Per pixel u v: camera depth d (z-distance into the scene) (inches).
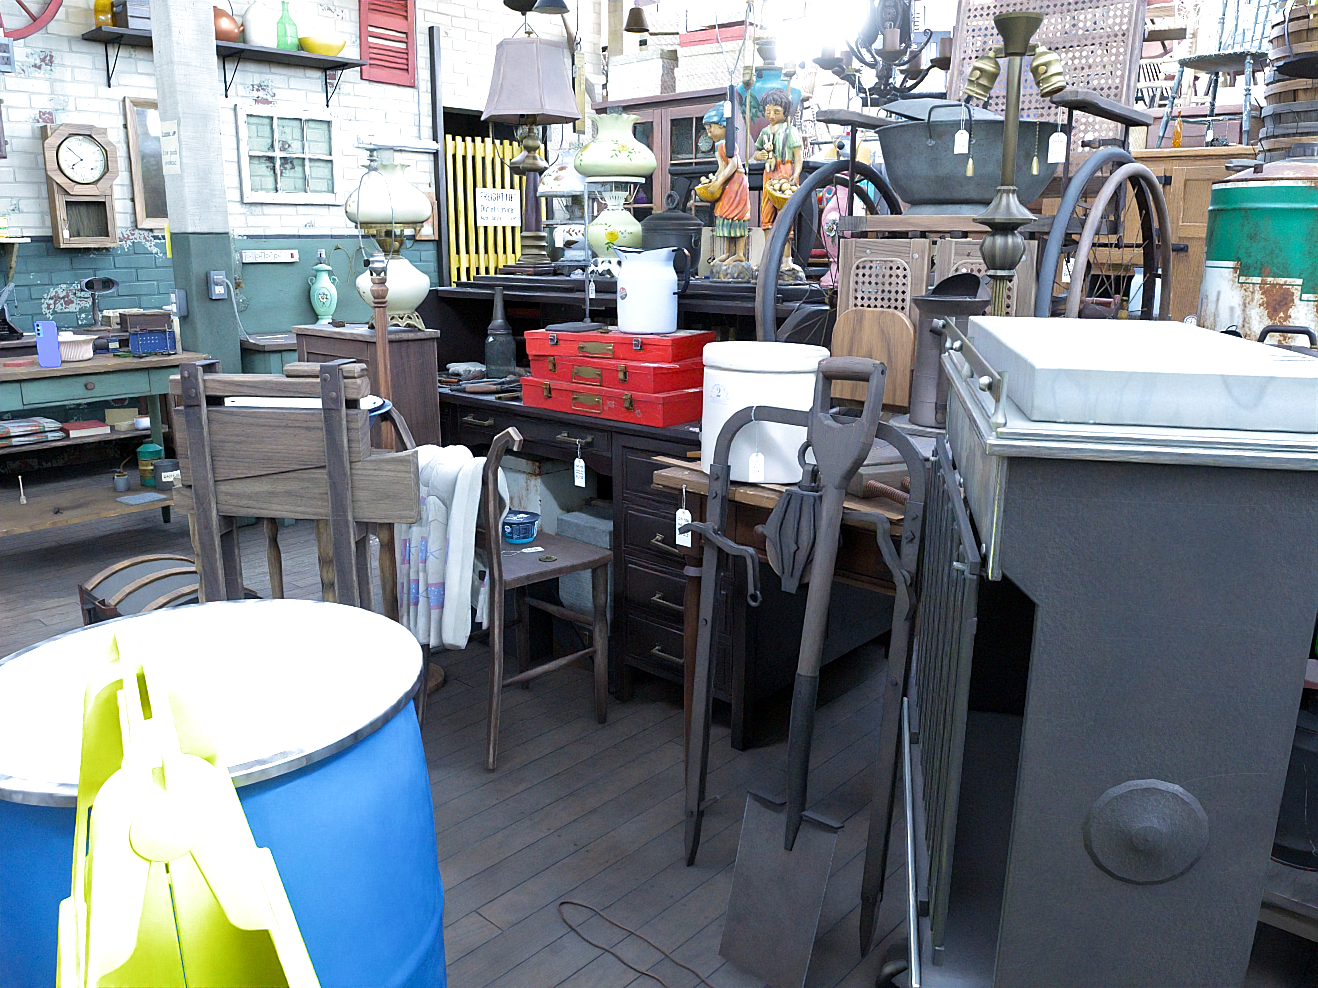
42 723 35.21
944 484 44.00
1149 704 30.78
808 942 62.59
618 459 98.40
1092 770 31.66
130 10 197.81
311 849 34.83
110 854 17.32
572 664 113.68
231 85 225.98
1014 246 51.93
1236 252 66.22
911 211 78.49
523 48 126.48
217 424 77.70
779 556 66.55
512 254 293.44
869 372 61.34
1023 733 31.91
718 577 72.76
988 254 52.50
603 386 96.86
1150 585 29.92
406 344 108.11
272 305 177.90
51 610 128.78
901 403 78.81
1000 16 49.58
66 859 31.97
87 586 104.43
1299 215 62.85
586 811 84.30
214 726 35.88
